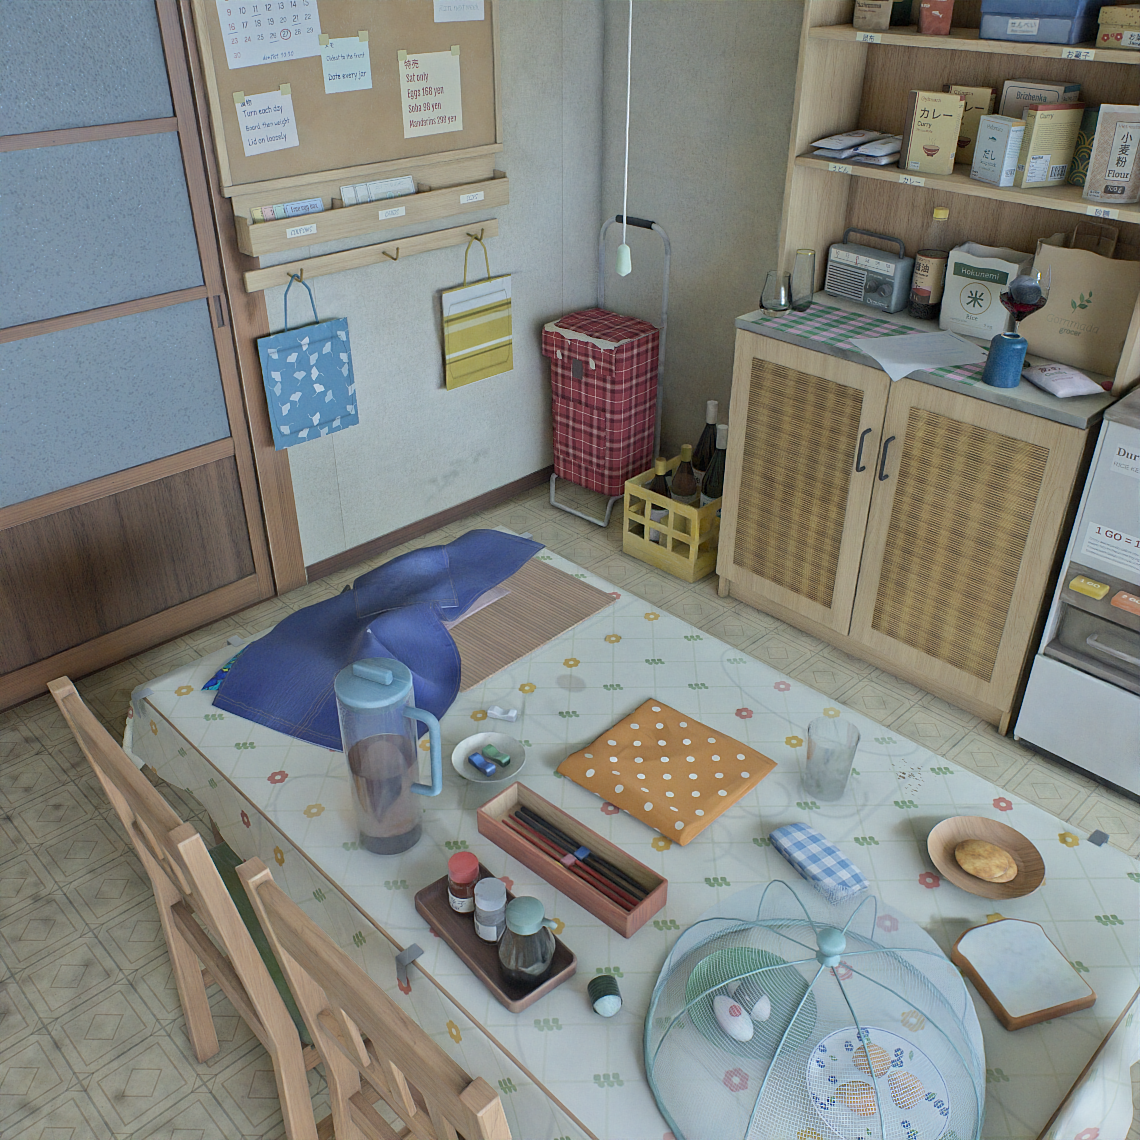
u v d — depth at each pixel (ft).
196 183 8.371
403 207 9.446
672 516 10.427
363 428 10.344
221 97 8.159
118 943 6.856
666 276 10.749
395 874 4.340
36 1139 5.752
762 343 8.850
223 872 5.513
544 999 3.839
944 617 8.526
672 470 11.247
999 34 7.243
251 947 4.306
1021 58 7.893
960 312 8.490
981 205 8.497
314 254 9.267
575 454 11.454
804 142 8.578
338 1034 4.169
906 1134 3.391
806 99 8.390
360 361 10.026
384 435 10.558
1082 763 8.021
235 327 9.000
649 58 10.315
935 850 4.403
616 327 10.898
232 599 10.091
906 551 8.559
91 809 7.888
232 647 5.692
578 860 4.361
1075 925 4.131
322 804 4.683
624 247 3.604
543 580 6.255
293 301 9.295
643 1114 3.470
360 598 6.051
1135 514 7.112
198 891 4.045
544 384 11.877
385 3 8.810
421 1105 4.431
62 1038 6.272
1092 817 7.851
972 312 8.430
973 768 8.302
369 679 4.096
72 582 8.933
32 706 8.918
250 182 8.574
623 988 3.880
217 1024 6.355
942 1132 3.167
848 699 9.035
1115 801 7.995
